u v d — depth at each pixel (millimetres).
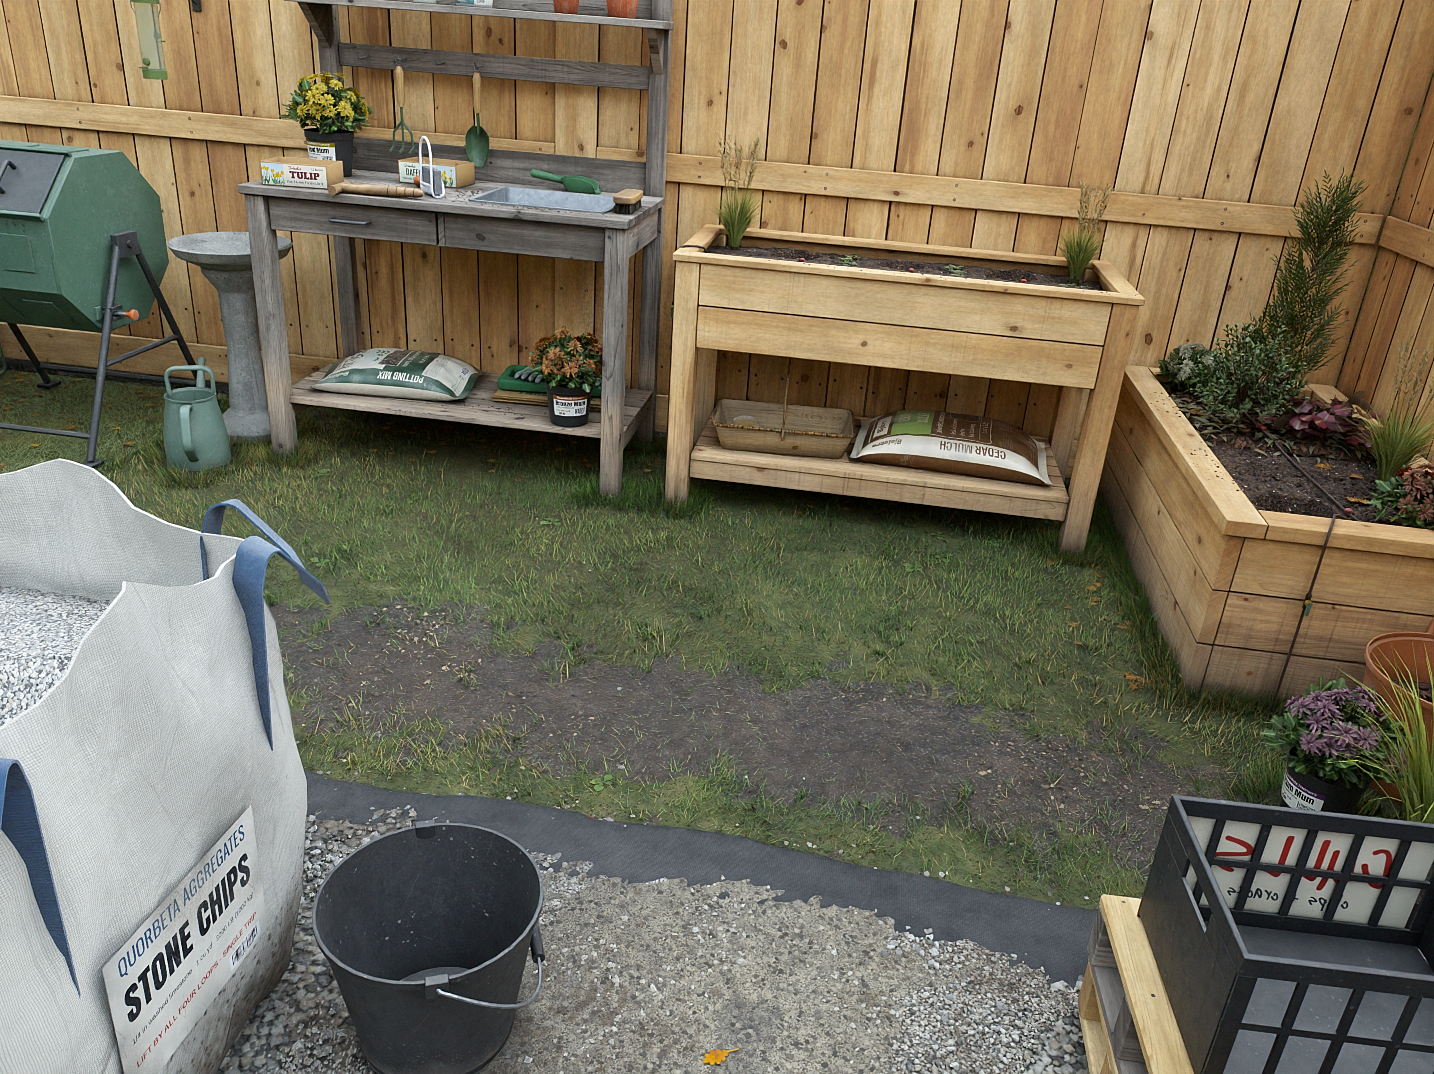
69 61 3806
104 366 3473
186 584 1603
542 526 3284
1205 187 3449
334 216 3257
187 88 3786
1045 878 2027
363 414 4030
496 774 2196
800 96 3509
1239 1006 1272
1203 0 3240
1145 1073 1482
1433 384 2752
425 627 2695
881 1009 1728
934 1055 1658
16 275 3318
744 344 3223
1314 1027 1425
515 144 3683
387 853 1649
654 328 3780
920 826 2136
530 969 1753
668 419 3351
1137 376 3524
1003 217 3566
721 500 3507
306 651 2566
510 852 1654
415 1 3343
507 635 2692
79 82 3831
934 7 3350
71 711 1148
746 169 3402
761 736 2377
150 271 3635
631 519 3375
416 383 3565
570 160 3612
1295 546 2468
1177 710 2587
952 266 3508
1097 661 2772
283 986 1695
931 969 1812
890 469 3395
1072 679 2672
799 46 3450
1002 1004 1748
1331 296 3261
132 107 3824
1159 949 1500
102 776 1193
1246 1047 1388
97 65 3799
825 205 3633
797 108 3524
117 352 4221
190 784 1346
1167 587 2879
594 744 2310
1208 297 3575
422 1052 1493
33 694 1439
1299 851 1534
